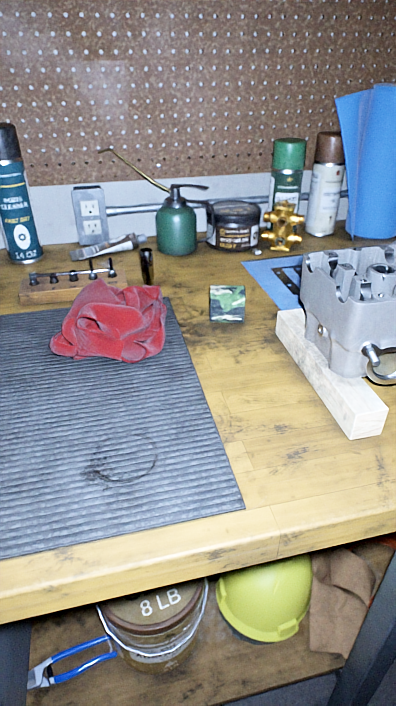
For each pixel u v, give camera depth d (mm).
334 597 971
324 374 506
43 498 407
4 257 876
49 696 882
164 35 770
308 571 962
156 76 801
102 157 856
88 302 622
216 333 645
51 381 547
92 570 355
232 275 806
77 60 761
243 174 959
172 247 870
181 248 872
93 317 546
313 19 808
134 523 386
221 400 524
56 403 515
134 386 540
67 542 371
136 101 816
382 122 838
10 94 766
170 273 814
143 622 782
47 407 508
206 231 995
